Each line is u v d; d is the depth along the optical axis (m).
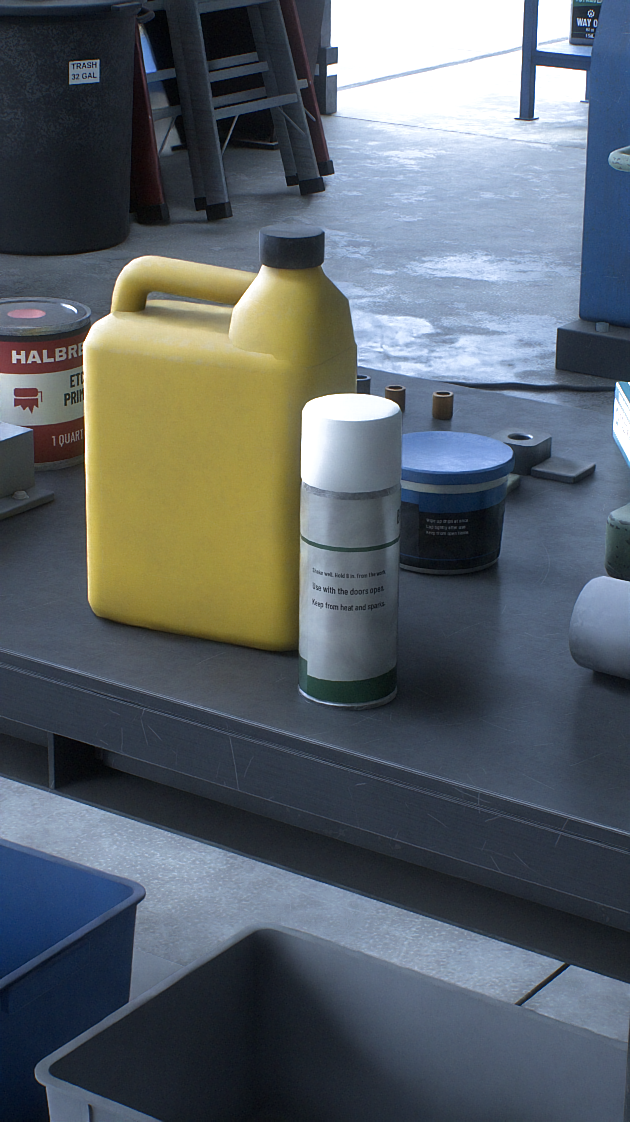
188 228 7.193
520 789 1.520
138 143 7.193
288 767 1.603
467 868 1.706
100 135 6.782
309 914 3.274
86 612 1.792
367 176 7.947
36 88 6.660
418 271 6.722
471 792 1.523
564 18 11.520
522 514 2.009
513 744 1.583
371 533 1.593
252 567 1.702
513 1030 2.261
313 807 1.600
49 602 1.810
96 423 1.721
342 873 1.741
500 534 1.889
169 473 1.707
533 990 3.097
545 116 9.034
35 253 6.835
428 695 1.656
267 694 1.654
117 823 3.522
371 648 1.620
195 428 1.687
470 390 2.349
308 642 1.629
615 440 2.197
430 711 1.631
